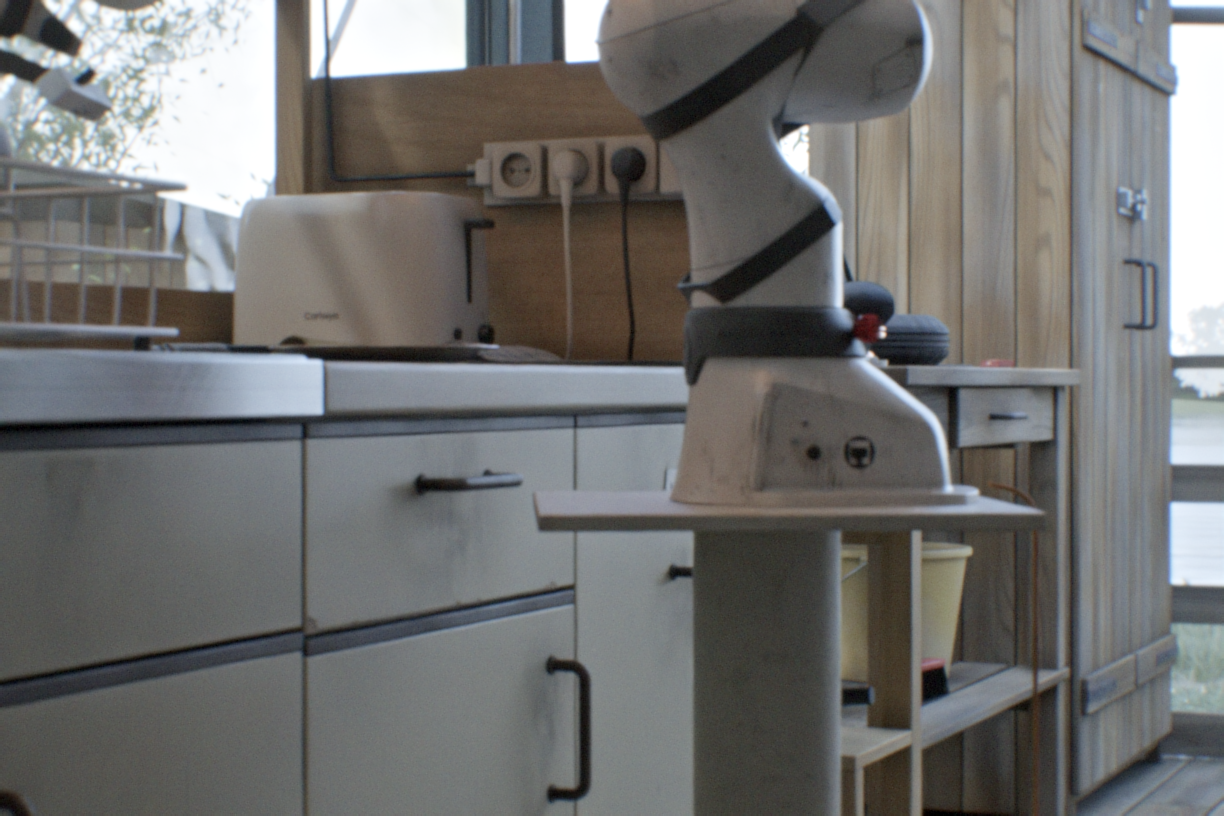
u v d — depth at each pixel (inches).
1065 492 174.26
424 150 108.30
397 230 99.02
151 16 674.66
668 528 61.74
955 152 177.35
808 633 66.75
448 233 99.78
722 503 66.09
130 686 57.91
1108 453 182.72
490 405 74.17
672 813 89.46
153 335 62.87
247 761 62.68
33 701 54.53
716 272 66.91
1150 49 194.27
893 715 123.47
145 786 58.48
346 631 67.83
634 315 104.14
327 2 109.53
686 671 90.69
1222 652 481.72
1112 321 183.88
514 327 106.53
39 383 53.62
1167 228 203.92
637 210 104.02
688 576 88.95
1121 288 186.86
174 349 83.85
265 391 62.27
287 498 64.46
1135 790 191.70
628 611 85.61
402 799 70.37
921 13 68.54
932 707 148.46
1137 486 192.74
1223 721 206.34
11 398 52.72
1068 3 173.77
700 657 67.71
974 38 176.66
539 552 78.85
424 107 108.28
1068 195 173.94
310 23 109.26
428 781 71.84
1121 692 184.76
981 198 176.58
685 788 90.64
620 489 84.92
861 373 66.93
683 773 90.45
